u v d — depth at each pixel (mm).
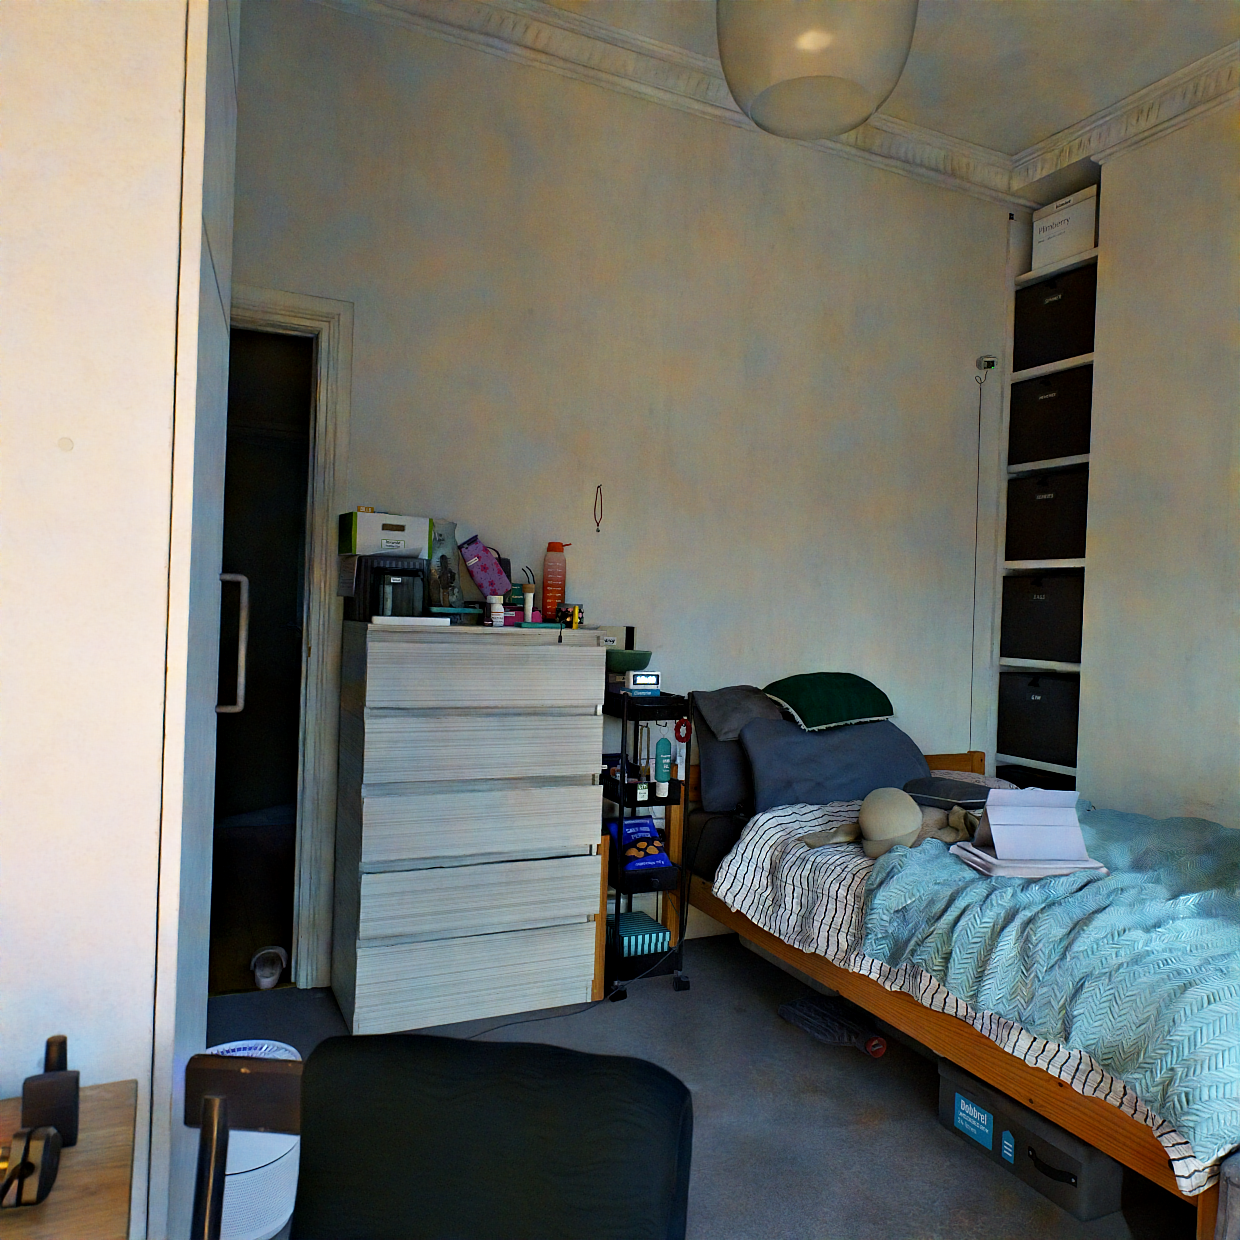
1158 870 2409
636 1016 2804
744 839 2911
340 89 2911
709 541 3508
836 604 3763
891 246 3838
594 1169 692
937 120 3629
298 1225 756
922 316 3916
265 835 4756
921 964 2167
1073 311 3822
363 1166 749
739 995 2986
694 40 3178
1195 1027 1661
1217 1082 1587
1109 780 3591
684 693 3478
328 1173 759
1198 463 3316
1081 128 3629
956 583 4031
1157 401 3461
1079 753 3712
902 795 2684
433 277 3047
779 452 3631
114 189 919
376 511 2988
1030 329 4010
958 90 3419
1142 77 3295
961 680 4056
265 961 3041
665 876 2989
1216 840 2774
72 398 908
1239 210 3214
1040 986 1932
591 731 2858
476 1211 712
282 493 5347
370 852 2572
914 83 3385
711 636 3521
